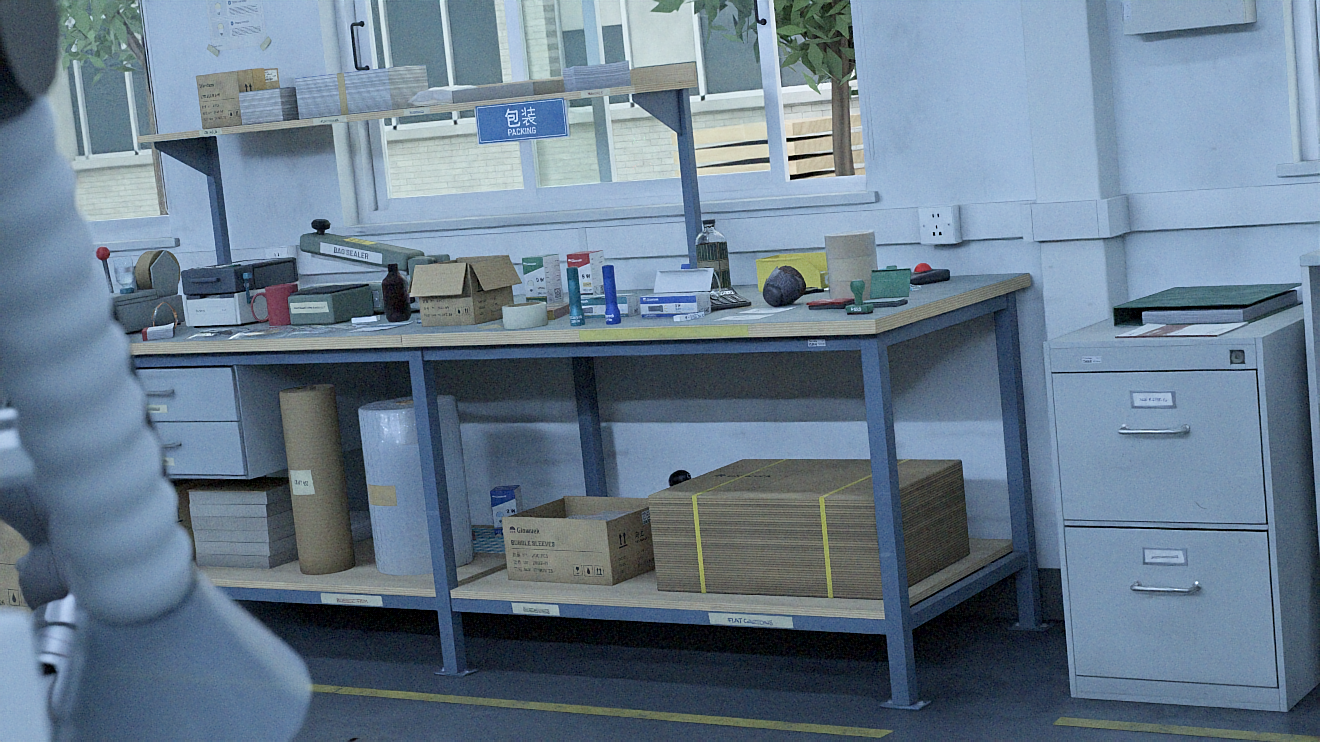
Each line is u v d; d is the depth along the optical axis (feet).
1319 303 14.346
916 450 17.396
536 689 16.468
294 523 18.239
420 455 16.962
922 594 15.489
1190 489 14.216
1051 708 14.697
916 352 17.263
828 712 15.121
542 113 17.431
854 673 16.031
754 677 16.194
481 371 19.575
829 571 15.499
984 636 16.690
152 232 21.757
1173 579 14.372
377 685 17.049
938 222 16.770
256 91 19.051
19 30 2.615
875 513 14.926
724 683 16.114
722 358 18.219
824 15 28.112
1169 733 13.908
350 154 20.246
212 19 20.614
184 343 17.929
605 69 17.359
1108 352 14.376
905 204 17.117
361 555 18.738
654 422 18.677
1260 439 13.922
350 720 16.133
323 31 19.973
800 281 15.926
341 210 20.147
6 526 20.386
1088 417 14.513
